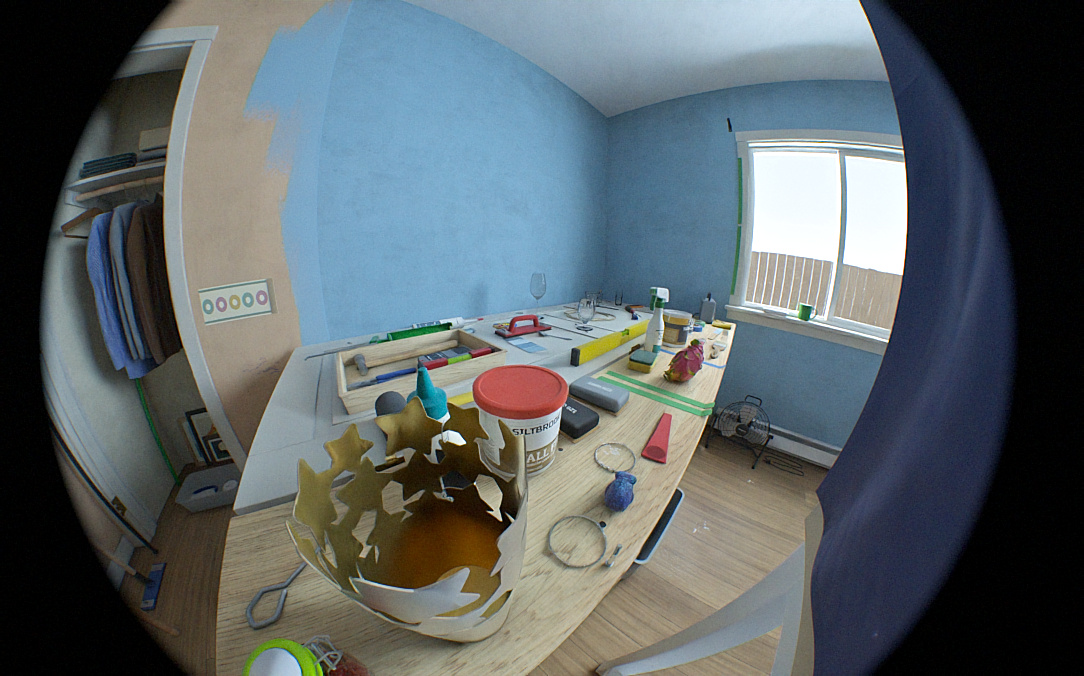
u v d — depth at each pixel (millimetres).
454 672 74
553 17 652
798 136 686
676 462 289
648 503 231
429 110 782
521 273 1366
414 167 833
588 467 296
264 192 492
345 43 443
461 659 84
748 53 550
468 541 155
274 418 316
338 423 351
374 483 110
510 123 1056
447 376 512
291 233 599
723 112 961
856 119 391
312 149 555
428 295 1030
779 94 662
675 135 1248
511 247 1276
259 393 603
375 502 109
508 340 846
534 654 92
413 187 858
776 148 839
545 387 289
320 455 268
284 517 158
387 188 790
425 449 131
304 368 531
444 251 1030
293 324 671
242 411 555
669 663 144
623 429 374
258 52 256
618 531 200
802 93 559
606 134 1610
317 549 139
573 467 297
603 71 1030
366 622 95
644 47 766
